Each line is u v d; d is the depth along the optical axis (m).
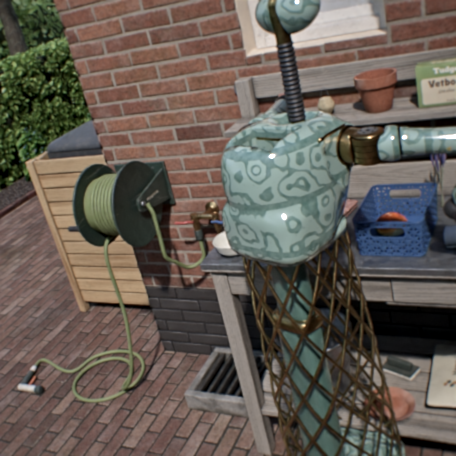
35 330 3.652
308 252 1.450
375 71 1.969
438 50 1.895
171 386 2.860
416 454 2.180
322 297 1.858
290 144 1.388
